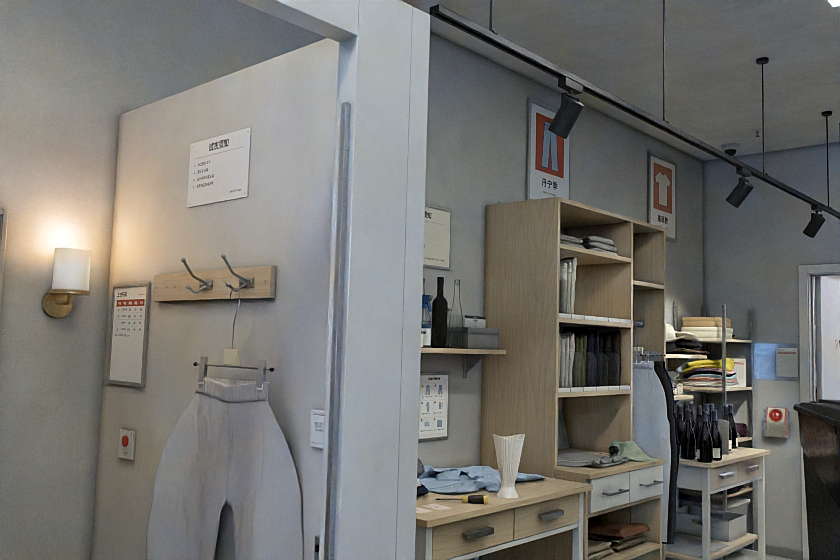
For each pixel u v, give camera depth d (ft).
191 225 7.456
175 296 7.430
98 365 8.385
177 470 6.824
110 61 8.618
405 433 5.440
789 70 13.925
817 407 14.028
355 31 5.234
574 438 14.846
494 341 12.558
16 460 7.735
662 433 14.408
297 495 6.007
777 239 19.223
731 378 18.464
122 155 8.538
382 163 5.375
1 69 7.774
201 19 9.496
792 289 18.888
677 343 17.796
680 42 12.810
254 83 6.947
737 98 15.529
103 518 8.129
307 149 6.356
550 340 12.438
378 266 5.308
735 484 15.812
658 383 14.579
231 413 6.442
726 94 15.309
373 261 5.275
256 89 6.918
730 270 19.937
